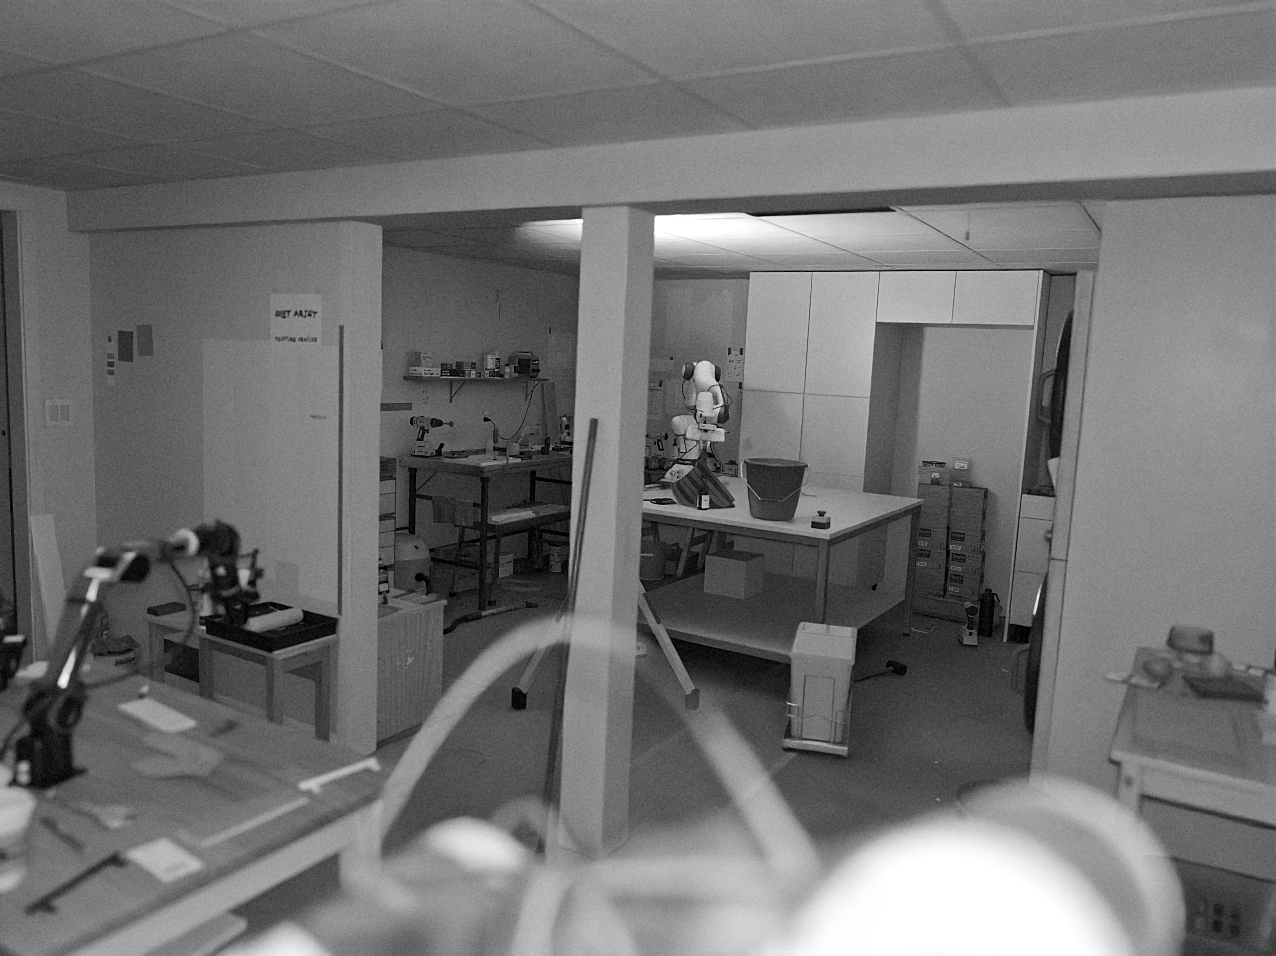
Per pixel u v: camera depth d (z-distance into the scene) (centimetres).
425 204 302.5
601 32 175.5
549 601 599.7
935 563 617.2
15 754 168.4
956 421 619.7
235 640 337.8
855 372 587.1
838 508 499.3
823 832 318.9
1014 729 419.3
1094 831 40.4
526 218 306.0
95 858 146.5
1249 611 278.7
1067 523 306.8
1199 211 276.5
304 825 160.1
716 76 198.6
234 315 369.0
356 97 229.7
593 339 280.2
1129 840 42.5
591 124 245.9
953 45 173.1
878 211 364.3
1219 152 192.9
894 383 626.5
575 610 292.1
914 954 32.5
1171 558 287.9
